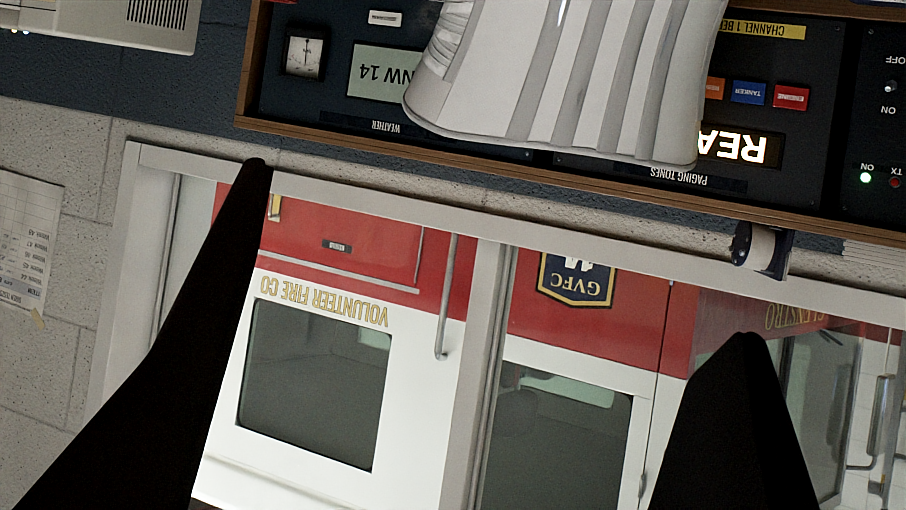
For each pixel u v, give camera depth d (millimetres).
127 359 2886
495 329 2451
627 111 1733
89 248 2919
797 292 2033
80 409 2889
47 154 3023
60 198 2980
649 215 2194
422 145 2252
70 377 2917
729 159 1890
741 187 1879
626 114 1733
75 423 2894
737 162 1883
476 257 2461
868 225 1775
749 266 1931
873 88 1790
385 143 2218
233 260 137
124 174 2862
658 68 1724
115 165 2897
